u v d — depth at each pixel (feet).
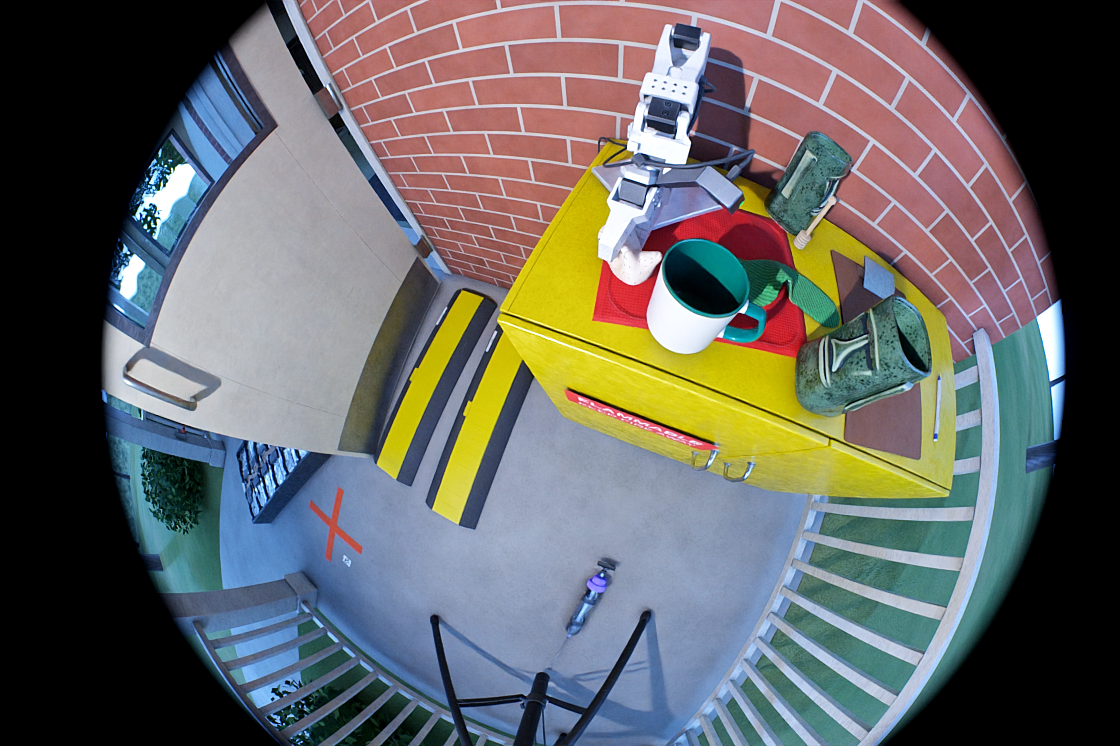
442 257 4.127
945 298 1.004
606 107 1.334
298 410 2.209
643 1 0.616
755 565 3.036
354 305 2.809
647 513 3.384
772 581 2.920
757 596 2.871
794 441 1.013
